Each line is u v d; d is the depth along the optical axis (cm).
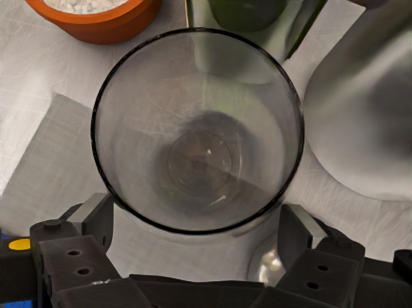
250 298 7.8
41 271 8.1
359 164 18.4
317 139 21.6
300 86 23.9
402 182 16.7
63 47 24.7
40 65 24.6
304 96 23.6
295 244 12.7
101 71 24.4
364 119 15.6
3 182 23.6
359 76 15.2
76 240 8.7
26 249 10.3
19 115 24.2
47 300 8.5
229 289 8.1
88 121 23.6
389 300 9.9
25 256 10.1
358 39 15.6
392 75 12.8
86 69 24.5
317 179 23.1
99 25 20.4
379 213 22.8
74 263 7.6
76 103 23.8
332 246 10.5
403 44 11.9
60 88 24.3
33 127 24.0
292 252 13.0
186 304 7.4
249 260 22.2
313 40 24.3
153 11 22.9
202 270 22.2
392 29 12.6
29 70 24.5
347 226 22.7
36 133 23.6
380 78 13.6
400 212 22.7
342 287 7.2
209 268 22.2
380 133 15.0
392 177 16.9
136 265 22.4
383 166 16.6
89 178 23.1
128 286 6.4
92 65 24.5
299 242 12.3
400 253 10.3
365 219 22.7
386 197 20.7
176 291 7.9
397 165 15.6
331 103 18.5
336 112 18.1
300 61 24.2
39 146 23.5
